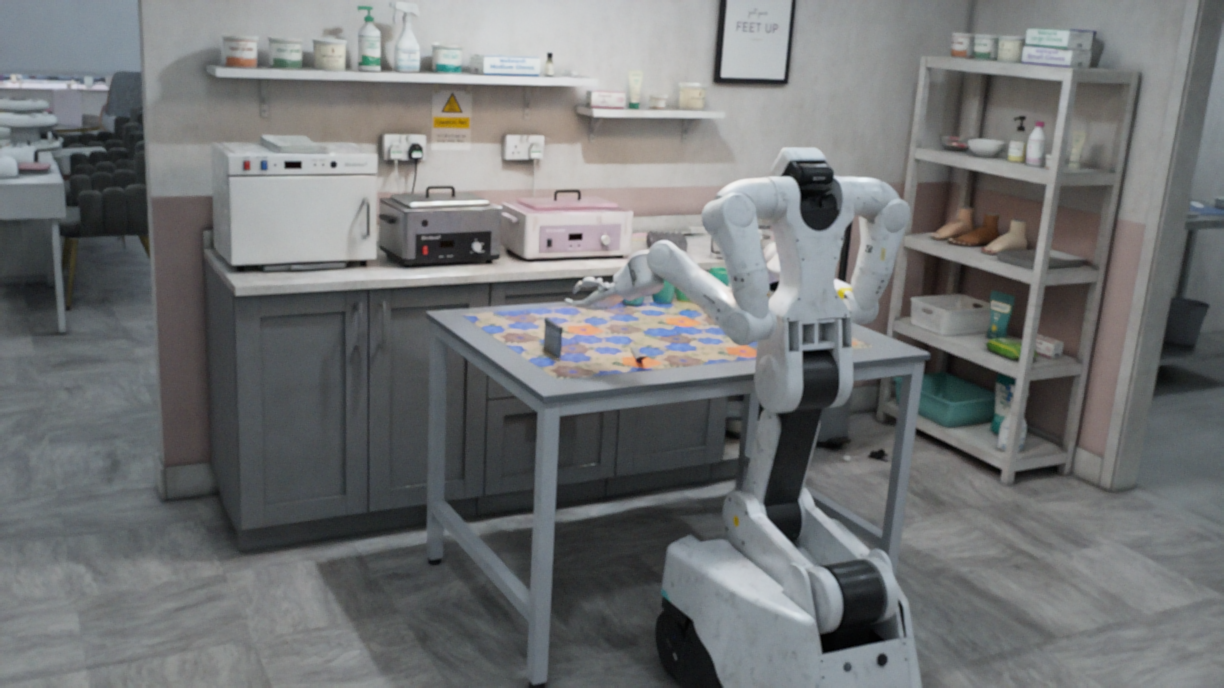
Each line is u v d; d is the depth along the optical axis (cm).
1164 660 345.1
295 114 397.7
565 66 437.2
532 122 437.2
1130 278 455.1
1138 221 450.1
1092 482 476.6
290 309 357.5
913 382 345.5
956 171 532.6
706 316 370.5
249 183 354.4
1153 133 441.4
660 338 342.7
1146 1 439.8
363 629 335.9
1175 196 439.7
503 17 421.5
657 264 294.6
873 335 360.2
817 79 489.5
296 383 365.3
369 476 384.0
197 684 304.9
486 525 406.9
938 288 548.4
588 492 432.5
